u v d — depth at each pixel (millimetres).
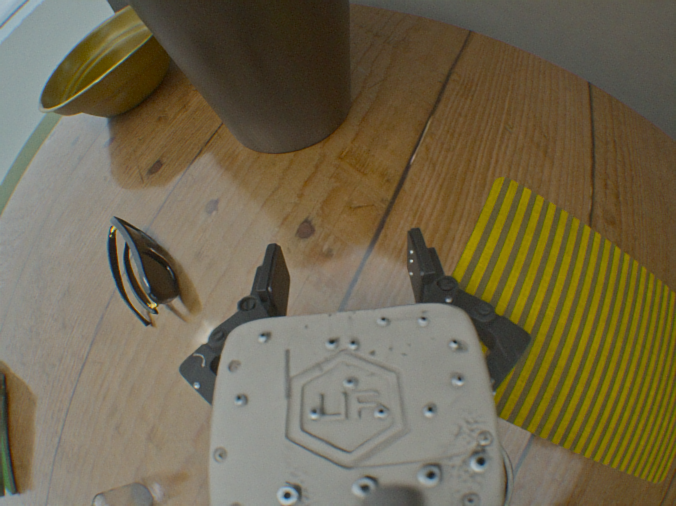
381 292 303
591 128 354
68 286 340
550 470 218
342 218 333
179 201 363
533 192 321
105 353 302
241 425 90
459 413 85
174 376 289
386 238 321
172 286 310
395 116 377
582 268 284
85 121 471
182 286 323
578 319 266
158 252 341
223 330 146
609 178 323
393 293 301
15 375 296
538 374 254
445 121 369
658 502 156
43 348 310
